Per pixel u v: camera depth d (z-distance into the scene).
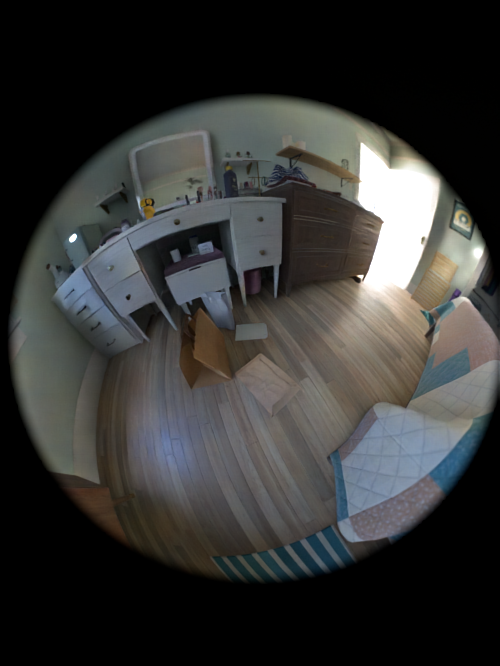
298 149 0.275
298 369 0.634
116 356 0.754
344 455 0.241
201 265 0.642
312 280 1.005
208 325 0.648
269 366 0.628
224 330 0.846
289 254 0.763
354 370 0.590
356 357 0.640
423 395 0.189
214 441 0.432
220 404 0.542
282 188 0.459
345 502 0.103
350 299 1.023
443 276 0.522
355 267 1.060
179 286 0.666
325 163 0.382
